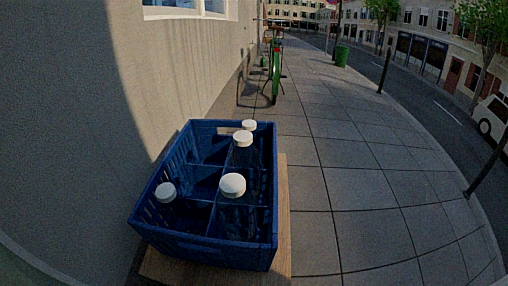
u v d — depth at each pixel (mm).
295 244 859
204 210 459
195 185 594
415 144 1533
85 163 264
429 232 744
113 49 292
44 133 159
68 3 122
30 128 128
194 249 312
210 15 1199
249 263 341
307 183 1186
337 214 982
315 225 939
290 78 3045
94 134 286
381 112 2121
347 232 880
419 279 535
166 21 475
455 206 823
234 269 396
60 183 197
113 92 328
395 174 1201
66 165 213
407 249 709
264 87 2628
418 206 927
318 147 1489
